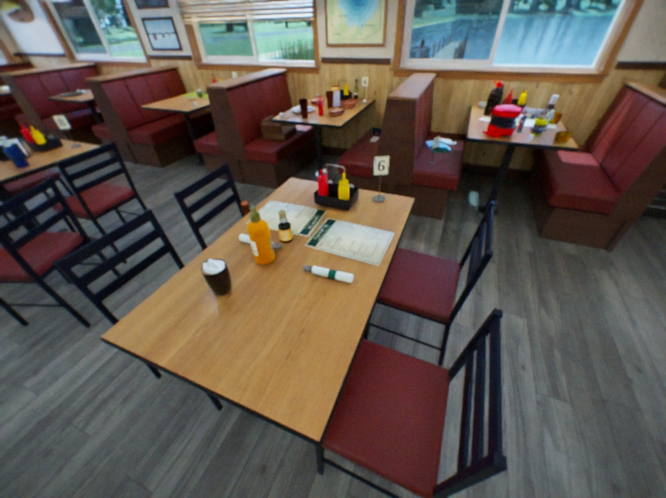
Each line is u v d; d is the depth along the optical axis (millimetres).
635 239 2351
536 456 1222
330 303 950
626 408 1360
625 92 2379
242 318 912
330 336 852
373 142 3010
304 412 689
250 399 716
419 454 849
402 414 935
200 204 1526
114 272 2015
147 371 1565
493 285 1994
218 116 2877
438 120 3194
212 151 3204
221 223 2693
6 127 4788
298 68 3424
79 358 1637
